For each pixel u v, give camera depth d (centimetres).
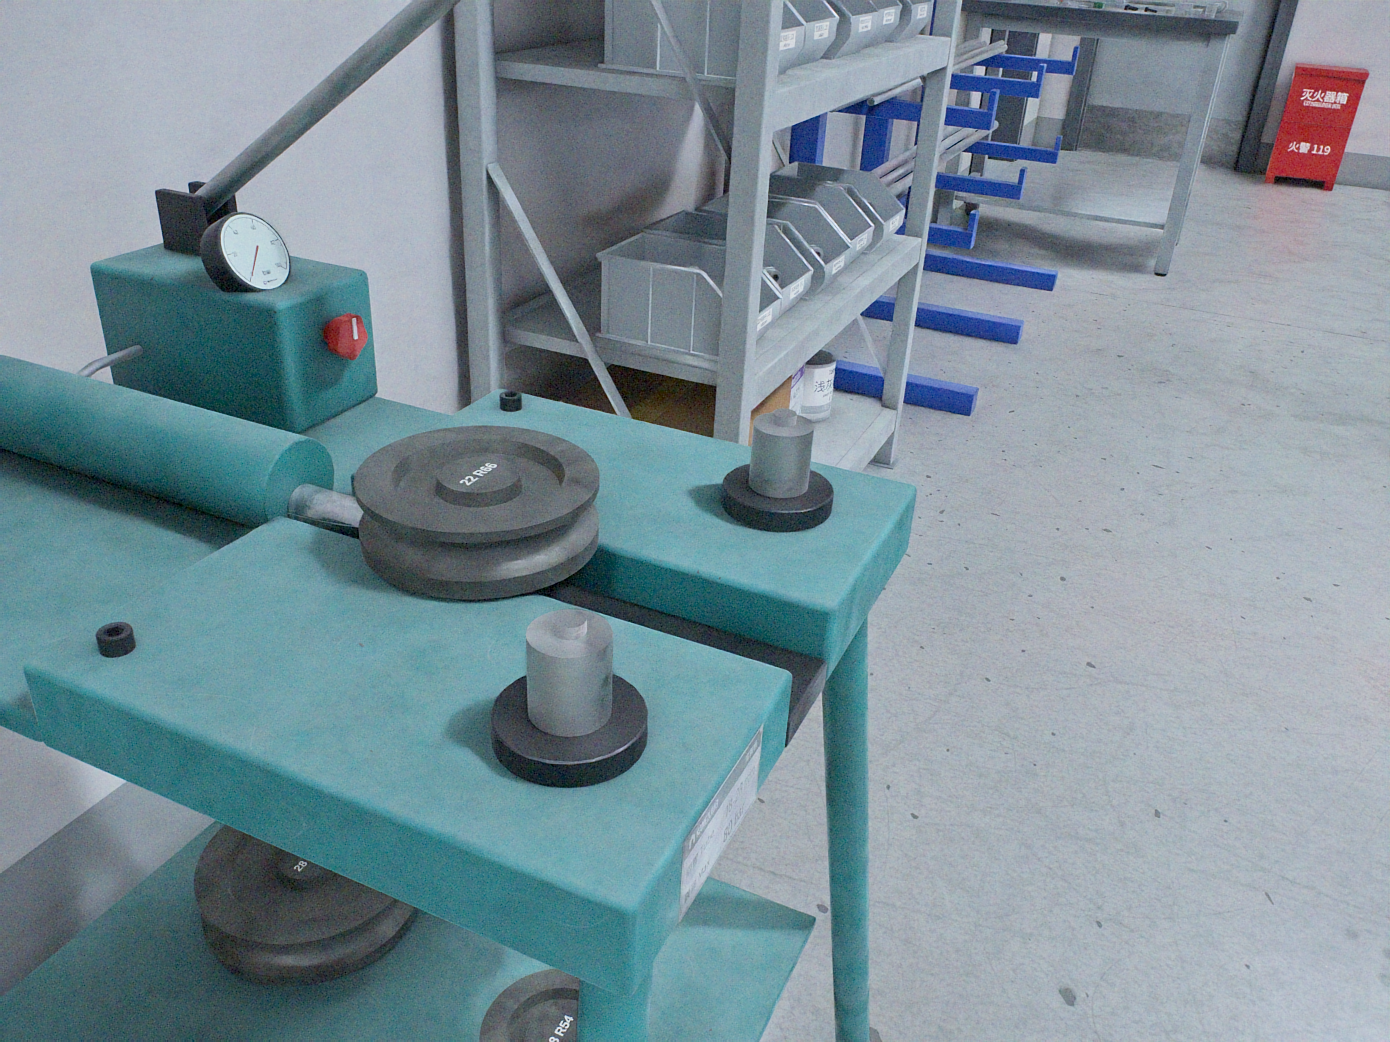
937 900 145.8
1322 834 159.9
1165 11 380.8
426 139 156.7
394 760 48.1
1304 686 191.1
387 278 156.3
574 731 47.7
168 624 56.0
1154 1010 132.6
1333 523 244.7
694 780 47.9
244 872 89.0
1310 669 195.6
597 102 195.9
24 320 108.8
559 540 61.2
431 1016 85.7
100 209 113.4
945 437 274.9
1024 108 580.0
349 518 66.9
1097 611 208.8
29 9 102.0
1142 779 168.4
